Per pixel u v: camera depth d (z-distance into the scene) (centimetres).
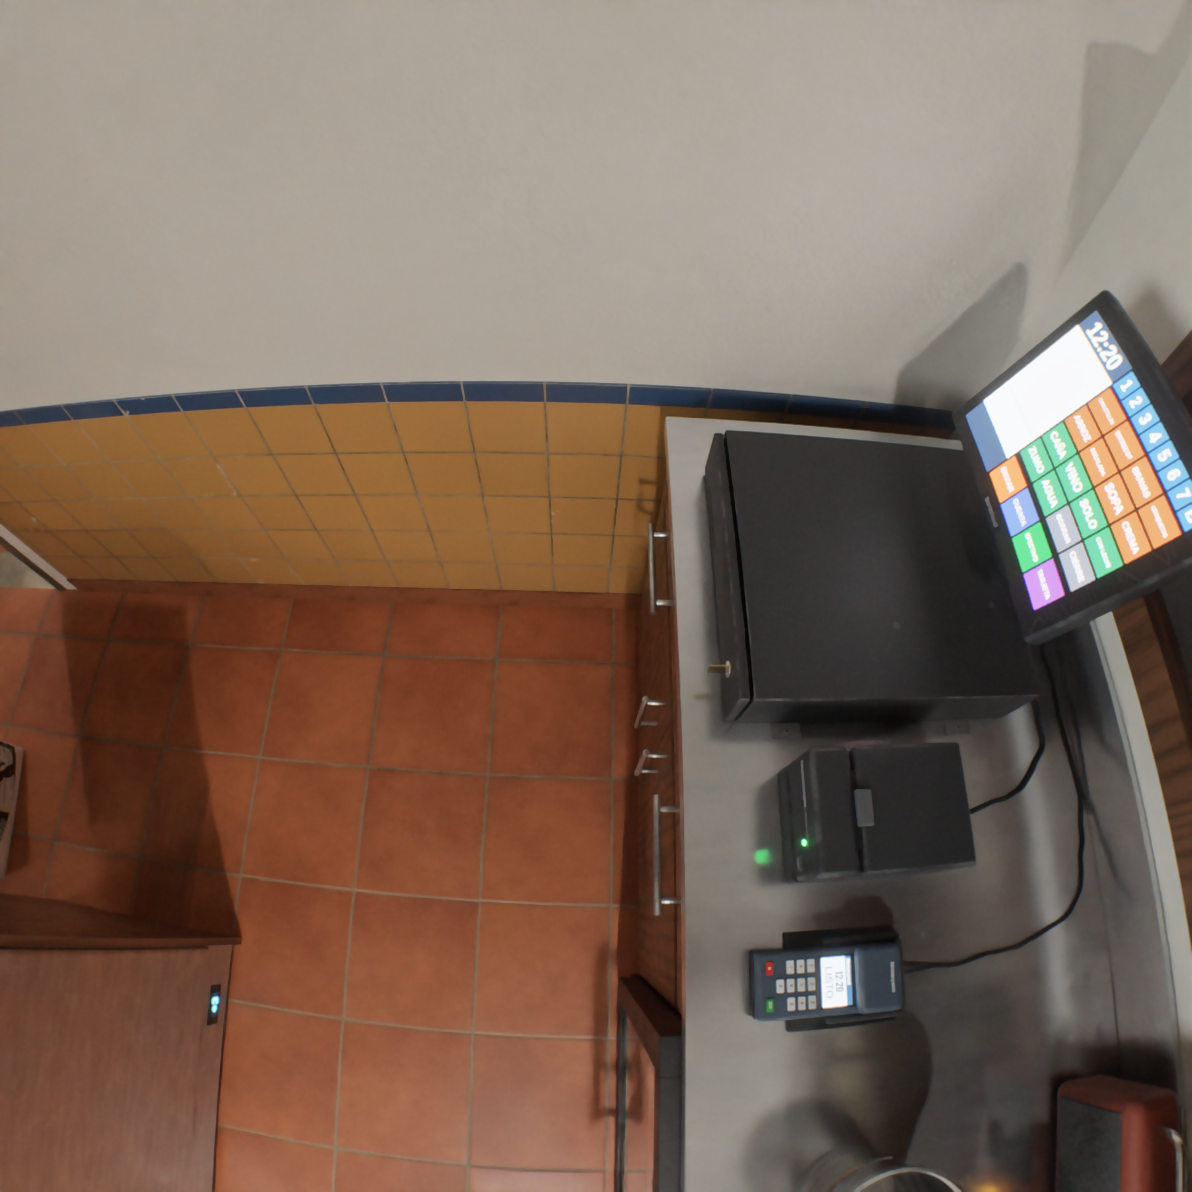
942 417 113.2
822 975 64.2
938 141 67.2
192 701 172.8
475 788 164.8
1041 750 79.4
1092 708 76.8
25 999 71.8
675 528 95.7
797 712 77.8
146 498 141.9
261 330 98.9
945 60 57.7
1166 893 60.0
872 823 63.0
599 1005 140.3
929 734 81.3
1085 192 69.0
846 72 61.2
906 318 94.1
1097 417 59.4
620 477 135.5
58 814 154.4
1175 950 56.7
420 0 55.6
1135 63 51.9
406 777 165.5
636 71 63.6
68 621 183.4
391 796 163.0
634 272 90.5
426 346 104.0
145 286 88.2
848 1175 47.5
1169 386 51.9
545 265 89.7
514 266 89.9
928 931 69.4
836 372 106.2
